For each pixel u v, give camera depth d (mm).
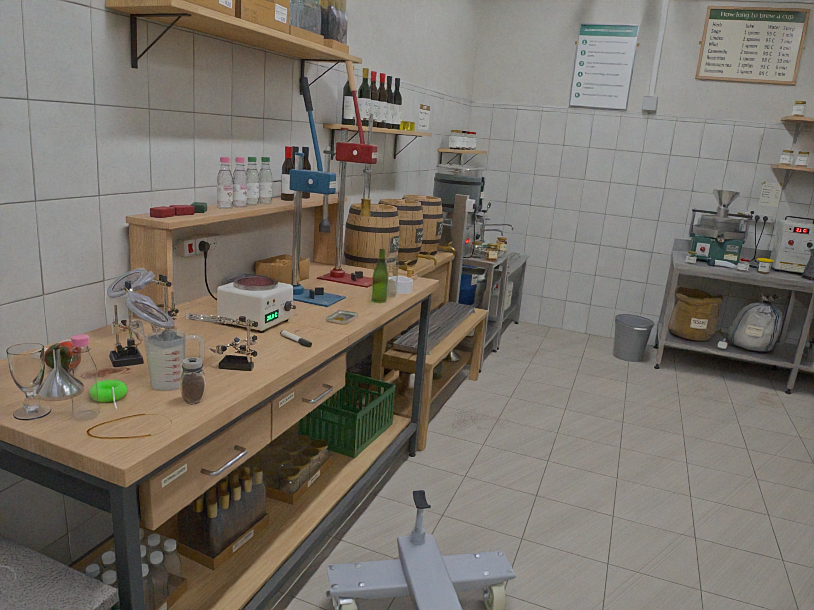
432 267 3388
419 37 3689
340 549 2205
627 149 4600
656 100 4407
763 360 4060
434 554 1923
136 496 1140
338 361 1890
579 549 2308
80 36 1547
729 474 2942
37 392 1295
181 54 1893
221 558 1792
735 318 4306
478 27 4786
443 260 3564
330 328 1918
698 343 4281
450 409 3430
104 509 1236
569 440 3174
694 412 3643
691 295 4499
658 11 4305
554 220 4928
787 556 2340
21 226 1490
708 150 4394
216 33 1954
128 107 1741
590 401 3688
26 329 1551
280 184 2553
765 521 2568
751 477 2930
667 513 2583
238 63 2160
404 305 2306
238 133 2232
